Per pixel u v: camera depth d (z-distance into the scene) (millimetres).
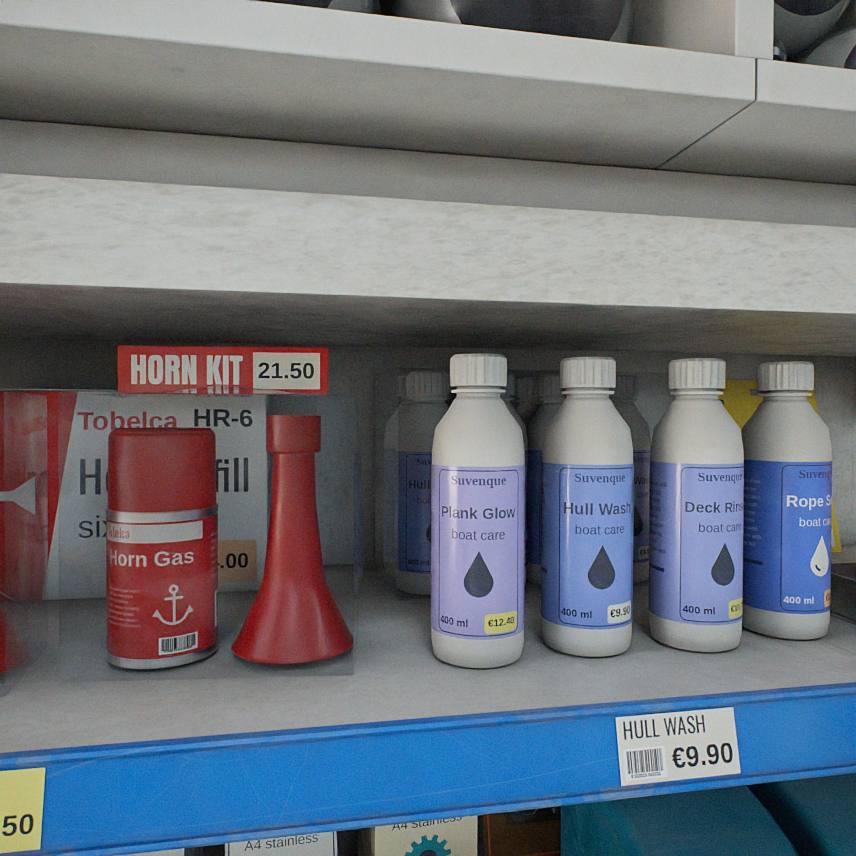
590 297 310
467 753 312
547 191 356
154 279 275
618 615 399
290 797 295
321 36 254
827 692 348
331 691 351
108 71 266
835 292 336
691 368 415
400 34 260
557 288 308
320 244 291
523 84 275
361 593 544
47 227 270
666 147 339
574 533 398
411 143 335
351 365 659
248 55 254
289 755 298
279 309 431
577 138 329
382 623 466
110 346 617
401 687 356
